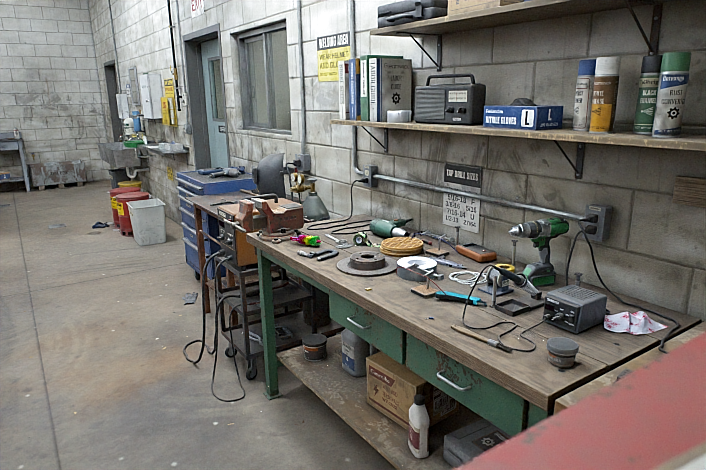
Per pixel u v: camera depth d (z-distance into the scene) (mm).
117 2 7271
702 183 1444
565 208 1844
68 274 4660
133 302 3999
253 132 4034
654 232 1597
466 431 1916
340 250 2214
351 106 2461
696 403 286
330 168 3152
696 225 1493
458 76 2004
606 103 1479
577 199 1799
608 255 1735
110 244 5589
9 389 2826
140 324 3610
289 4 3248
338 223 2682
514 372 1232
